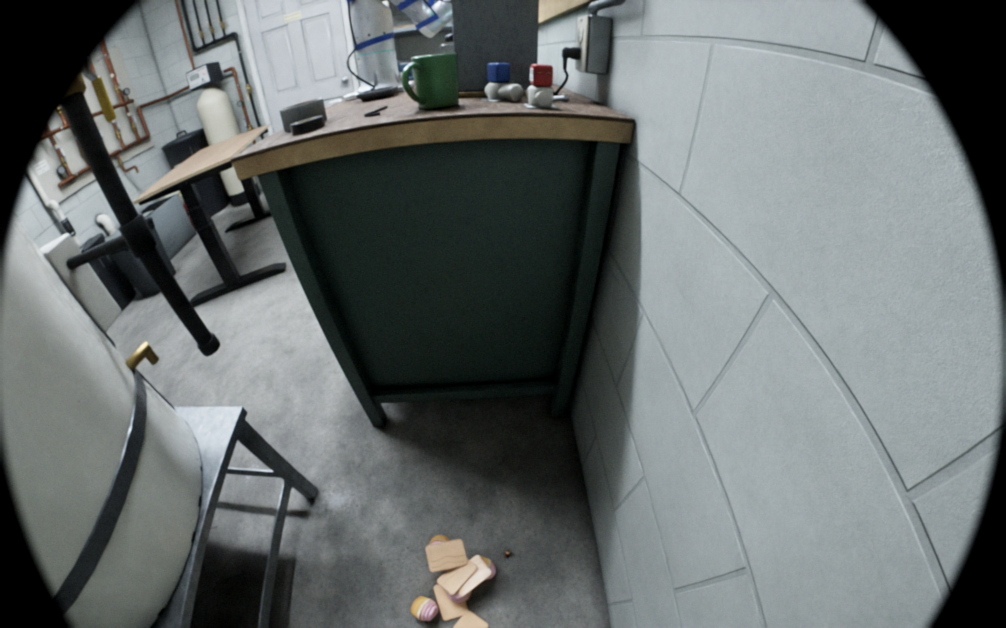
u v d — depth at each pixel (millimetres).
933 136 80
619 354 665
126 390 372
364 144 466
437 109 498
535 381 1017
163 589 336
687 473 417
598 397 815
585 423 941
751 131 236
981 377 77
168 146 1973
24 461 162
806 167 187
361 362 918
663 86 360
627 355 624
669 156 392
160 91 1839
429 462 1014
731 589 293
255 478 948
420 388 1004
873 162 127
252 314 1521
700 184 339
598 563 802
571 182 591
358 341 857
